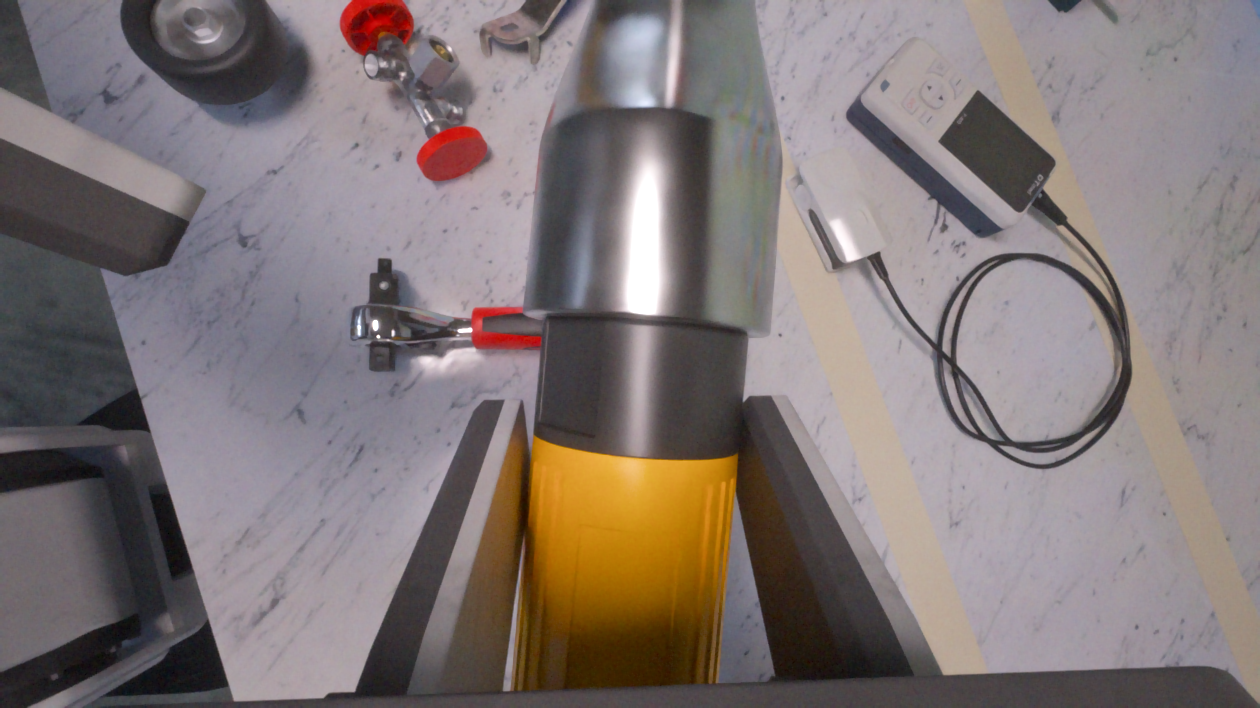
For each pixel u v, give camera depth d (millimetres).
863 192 309
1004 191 317
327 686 258
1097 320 352
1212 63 395
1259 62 402
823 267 325
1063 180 361
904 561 312
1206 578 342
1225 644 339
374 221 287
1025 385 338
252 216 278
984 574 319
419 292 287
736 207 87
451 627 58
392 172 292
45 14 274
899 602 62
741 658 291
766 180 91
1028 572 323
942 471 322
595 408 90
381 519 271
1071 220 358
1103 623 327
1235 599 344
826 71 342
